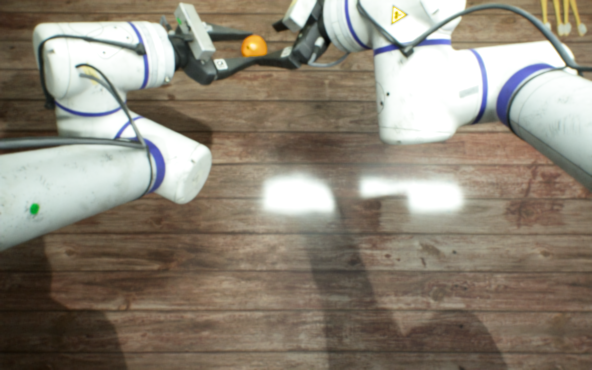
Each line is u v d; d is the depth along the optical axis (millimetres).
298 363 859
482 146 982
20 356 864
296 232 929
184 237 927
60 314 885
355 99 1013
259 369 857
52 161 421
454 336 873
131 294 896
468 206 944
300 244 923
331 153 978
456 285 899
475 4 1083
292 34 1060
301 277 904
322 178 962
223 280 903
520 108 463
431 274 905
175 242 924
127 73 603
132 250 920
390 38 506
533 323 879
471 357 862
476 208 943
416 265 910
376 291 896
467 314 884
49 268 910
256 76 1030
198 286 900
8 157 392
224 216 939
